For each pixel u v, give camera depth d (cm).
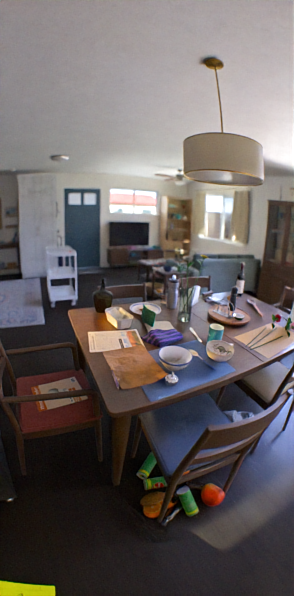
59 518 82.3
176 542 66.3
